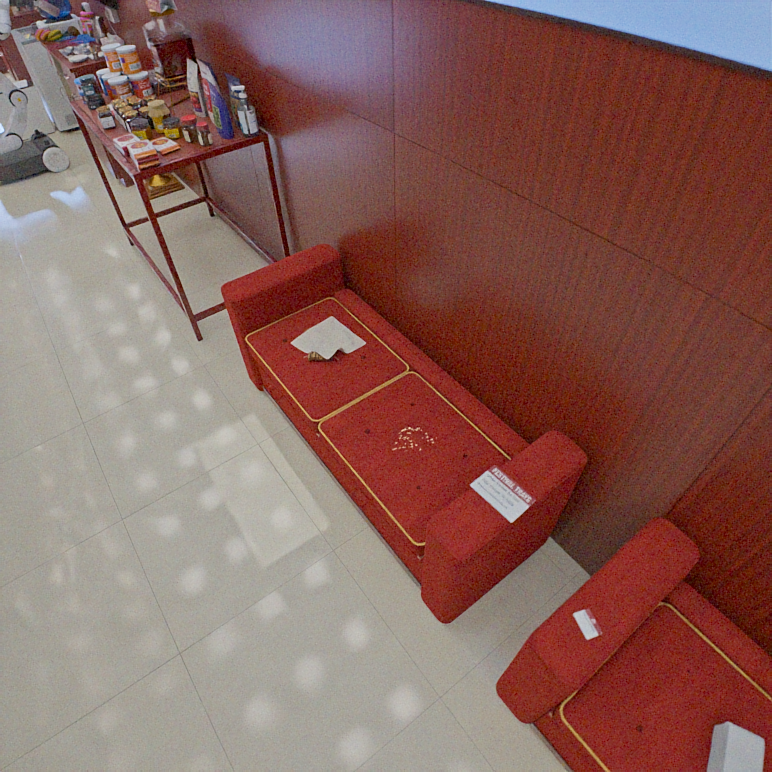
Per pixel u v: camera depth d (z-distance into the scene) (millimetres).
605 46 892
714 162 838
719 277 926
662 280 1028
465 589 1457
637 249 1042
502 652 1619
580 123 1010
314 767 1417
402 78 1374
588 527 1653
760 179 791
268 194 2592
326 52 1601
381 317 2120
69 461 2163
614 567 1210
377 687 1559
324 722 1496
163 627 1691
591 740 1111
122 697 1544
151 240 3370
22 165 4019
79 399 2409
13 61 5117
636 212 1004
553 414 1532
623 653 1234
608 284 1145
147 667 1605
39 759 1423
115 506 2011
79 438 2248
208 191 3485
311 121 1889
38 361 2598
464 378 1862
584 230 1129
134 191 3876
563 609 1150
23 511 1999
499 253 1396
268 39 1857
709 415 1082
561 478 1390
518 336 1497
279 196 2485
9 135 3960
